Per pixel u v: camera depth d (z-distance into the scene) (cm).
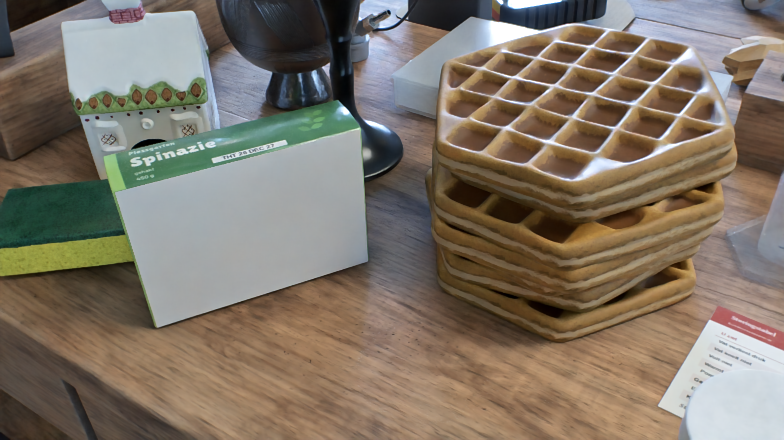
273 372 46.1
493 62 51.4
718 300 49.7
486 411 43.3
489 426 42.5
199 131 61.0
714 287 50.7
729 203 57.8
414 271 52.9
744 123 60.0
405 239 55.7
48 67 65.3
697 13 99.9
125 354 47.6
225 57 80.3
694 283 49.1
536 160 42.0
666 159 41.2
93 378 46.8
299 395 44.7
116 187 42.5
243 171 45.0
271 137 46.0
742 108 59.4
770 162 60.5
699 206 43.0
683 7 101.5
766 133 59.4
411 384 45.0
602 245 41.7
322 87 71.0
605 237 41.7
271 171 45.8
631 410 43.1
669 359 45.9
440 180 47.0
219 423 43.3
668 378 44.8
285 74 69.7
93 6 72.8
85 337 48.9
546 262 42.4
